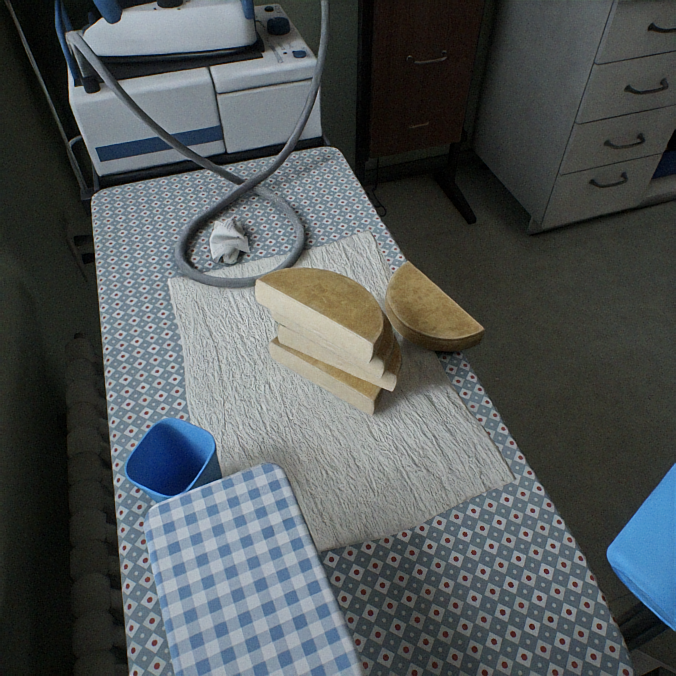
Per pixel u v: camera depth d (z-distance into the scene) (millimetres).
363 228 800
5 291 885
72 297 1297
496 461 564
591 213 2089
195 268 751
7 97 1191
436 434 585
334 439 583
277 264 753
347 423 595
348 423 595
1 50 1243
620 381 1725
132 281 736
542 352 1801
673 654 1251
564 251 2107
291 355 617
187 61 862
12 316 887
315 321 542
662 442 1590
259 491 425
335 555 507
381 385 587
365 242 779
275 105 896
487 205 2289
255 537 402
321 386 620
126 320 692
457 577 494
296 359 615
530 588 488
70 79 837
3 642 607
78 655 665
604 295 1959
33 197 1189
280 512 414
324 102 2067
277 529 406
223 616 369
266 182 874
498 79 2097
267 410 606
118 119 835
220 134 902
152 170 911
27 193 1152
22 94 1329
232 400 615
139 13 825
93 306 1496
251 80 855
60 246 1310
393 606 480
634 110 1786
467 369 639
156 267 753
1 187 998
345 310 541
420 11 1706
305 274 574
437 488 547
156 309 704
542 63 1838
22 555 706
